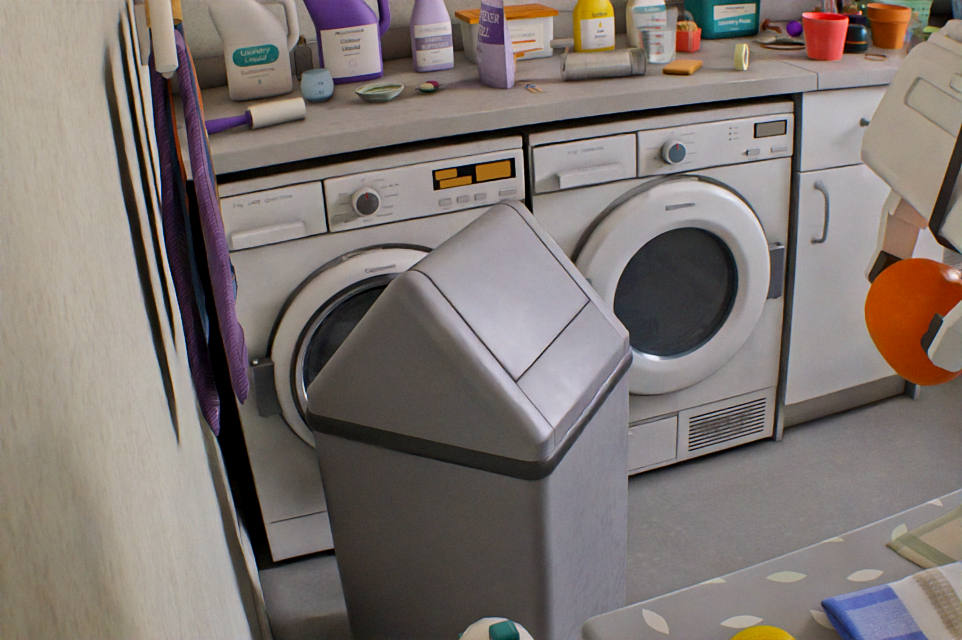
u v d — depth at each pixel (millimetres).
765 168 2026
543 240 1469
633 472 2244
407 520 1400
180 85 644
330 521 1483
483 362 1242
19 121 274
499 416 1242
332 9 1990
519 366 1284
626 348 1493
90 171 460
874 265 458
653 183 1966
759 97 2017
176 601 459
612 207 1959
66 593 217
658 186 1944
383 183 1775
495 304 1316
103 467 327
